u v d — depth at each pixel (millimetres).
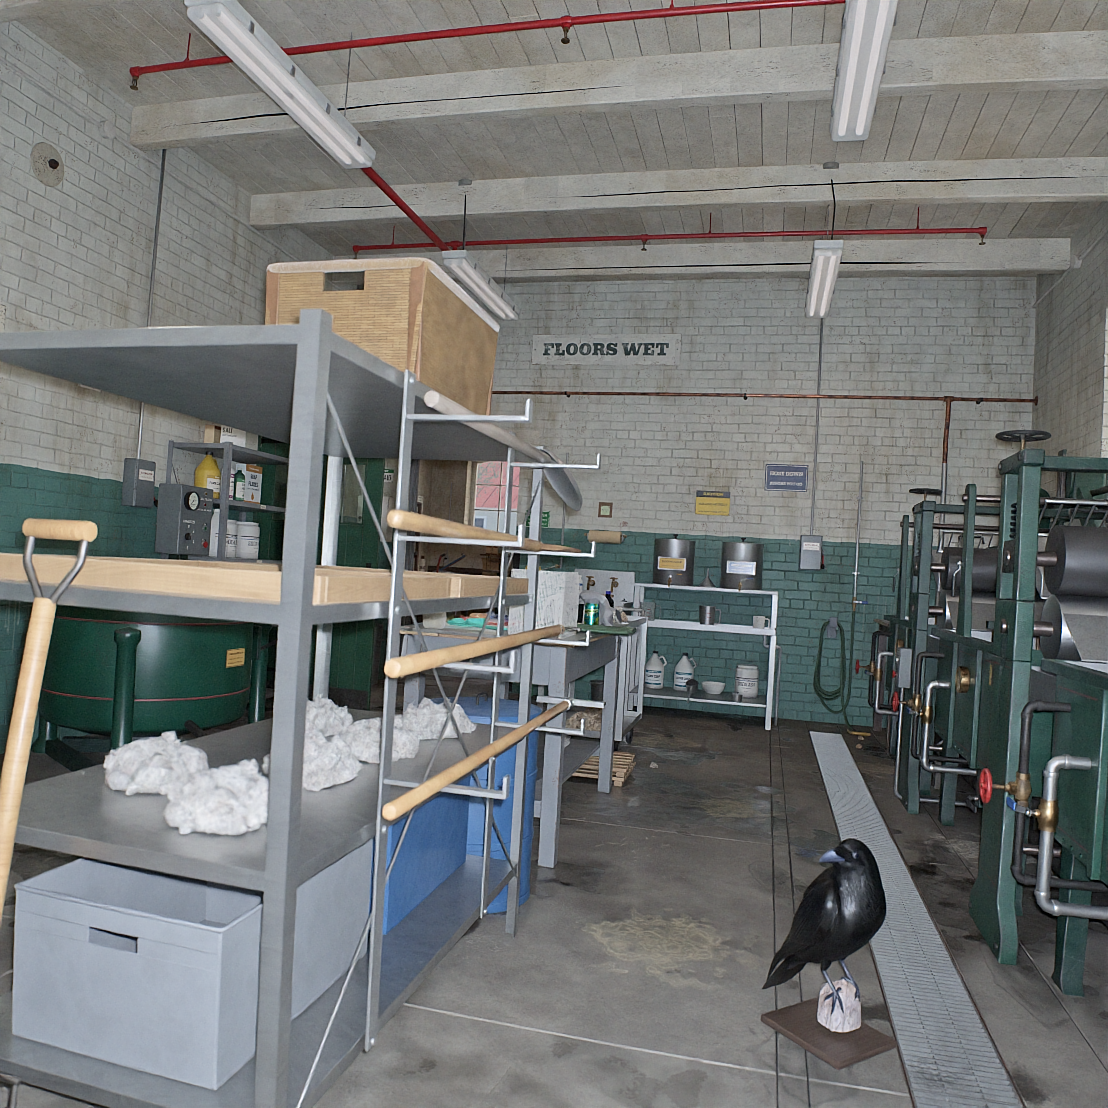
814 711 6923
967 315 6729
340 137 3893
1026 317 6621
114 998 1409
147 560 1858
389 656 1553
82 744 4405
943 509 4357
